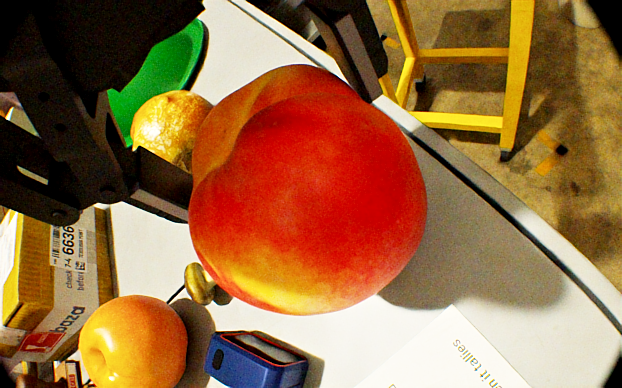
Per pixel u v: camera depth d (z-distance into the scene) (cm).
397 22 92.0
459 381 14.6
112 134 9.9
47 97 6.1
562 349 13.0
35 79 5.6
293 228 7.1
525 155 96.1
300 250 7.2
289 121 7.2
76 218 9.5
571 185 86.5
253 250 7.4
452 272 16.7
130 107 36.2
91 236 32.8
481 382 14.1
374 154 7.3
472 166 18.0
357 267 7.7
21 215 26.9
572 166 87.8
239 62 33.2
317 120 7.2
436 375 15.2
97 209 36.1
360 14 8.5
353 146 7.1
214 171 8.6
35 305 23.4
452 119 90.9
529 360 13.6
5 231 28.9
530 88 101.4
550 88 97.8
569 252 14.2
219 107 10.5
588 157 86.0
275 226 7.1
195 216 8.7
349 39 8.6
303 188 6.9
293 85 9.3
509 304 14.8
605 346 12.0
